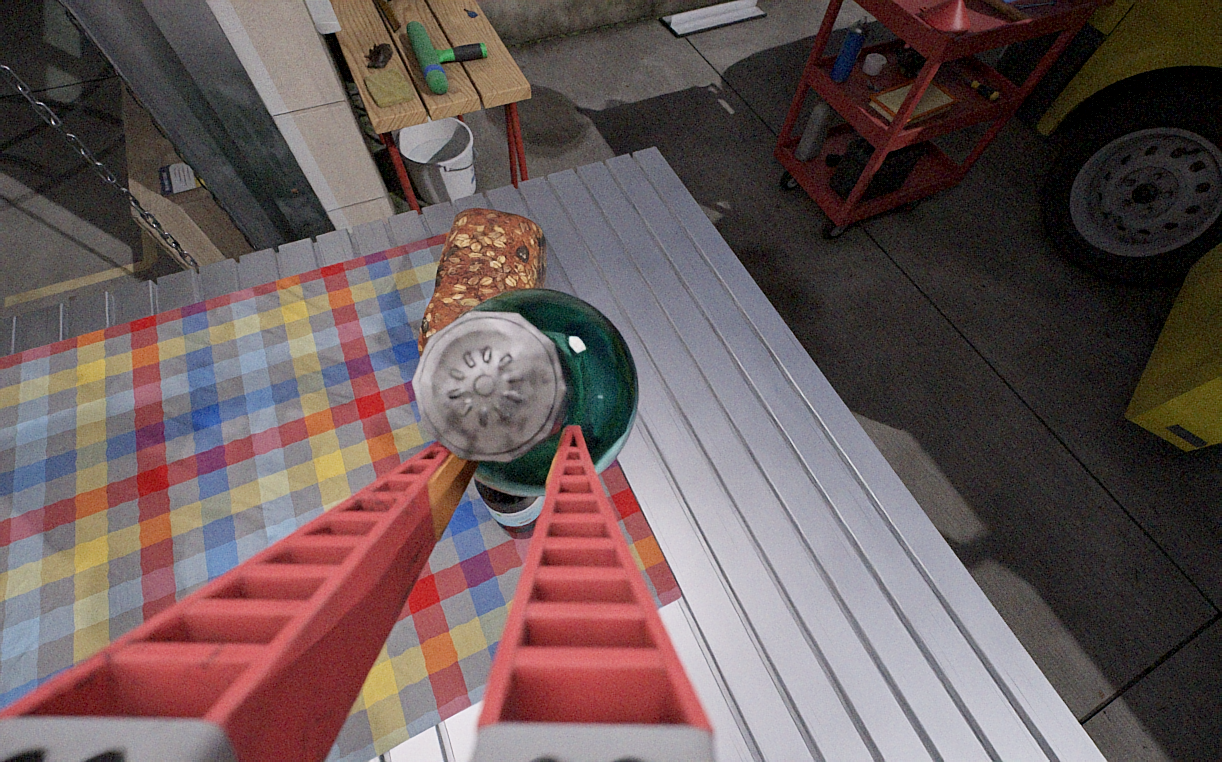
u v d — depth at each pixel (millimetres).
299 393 682
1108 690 1378
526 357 122
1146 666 1411
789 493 654
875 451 688
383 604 98
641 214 875
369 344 724
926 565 620
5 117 2200
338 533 103
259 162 985
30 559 570
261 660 67
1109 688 1381
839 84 1778
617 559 91
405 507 108
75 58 2414
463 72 1298
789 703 554
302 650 73
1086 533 1581
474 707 528
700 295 797
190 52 808
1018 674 569
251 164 981
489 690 62
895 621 588
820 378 737
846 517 643
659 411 699
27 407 653
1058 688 1374
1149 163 1797
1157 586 1516
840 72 1757
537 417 122
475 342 122
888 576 611
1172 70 1854
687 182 2233
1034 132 2536
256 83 883
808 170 2035
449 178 1962
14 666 523
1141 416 1257
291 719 71
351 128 1012
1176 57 1619
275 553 91
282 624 77
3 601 550
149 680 69
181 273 765
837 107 1742
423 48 1259
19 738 57
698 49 2726
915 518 647
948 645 579
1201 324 1298
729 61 2688
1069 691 1372
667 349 747
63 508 598
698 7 2921
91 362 688
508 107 1439
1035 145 2487
